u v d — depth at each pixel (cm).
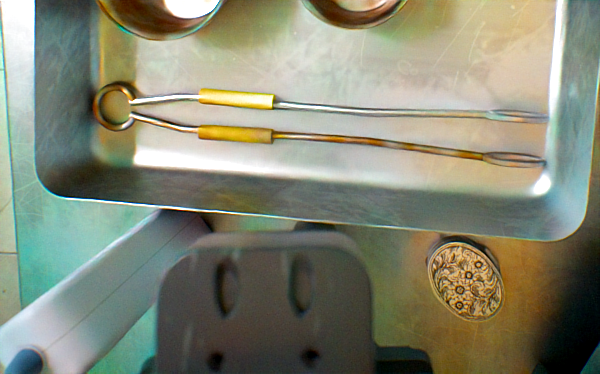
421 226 27.6
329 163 32.5
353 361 12.8
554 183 30.7
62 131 31.1
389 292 32.9
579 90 28.0
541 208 30.0
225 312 13.1
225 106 32.9
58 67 30.4
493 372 32.7
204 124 33.1
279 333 12.9
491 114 29.4
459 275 31.3
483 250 31.7
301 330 12.9
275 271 13.0
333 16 29.1
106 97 33.6
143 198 29.5
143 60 33.2
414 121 31.7
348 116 32.1
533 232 27.4
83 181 31.3
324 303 13.0
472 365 32.8
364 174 32.3
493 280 31.2
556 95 30.6
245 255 13.0
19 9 33.9
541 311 32.0
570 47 29.6
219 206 28.9
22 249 35.3
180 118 33.2
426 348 33.0
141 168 33.4
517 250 31.9
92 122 33.5
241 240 14.0
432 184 31.9
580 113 27.6
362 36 31.6
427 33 31.2
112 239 34.6
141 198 29.4
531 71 30.8
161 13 32.0
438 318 32.8
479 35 30.9
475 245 31.5
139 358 35.1
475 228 27.6
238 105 31.6
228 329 12.8
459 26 31.0
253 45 32.4
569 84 29.4
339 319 12.9
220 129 31.9
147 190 30.5
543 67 30.7
